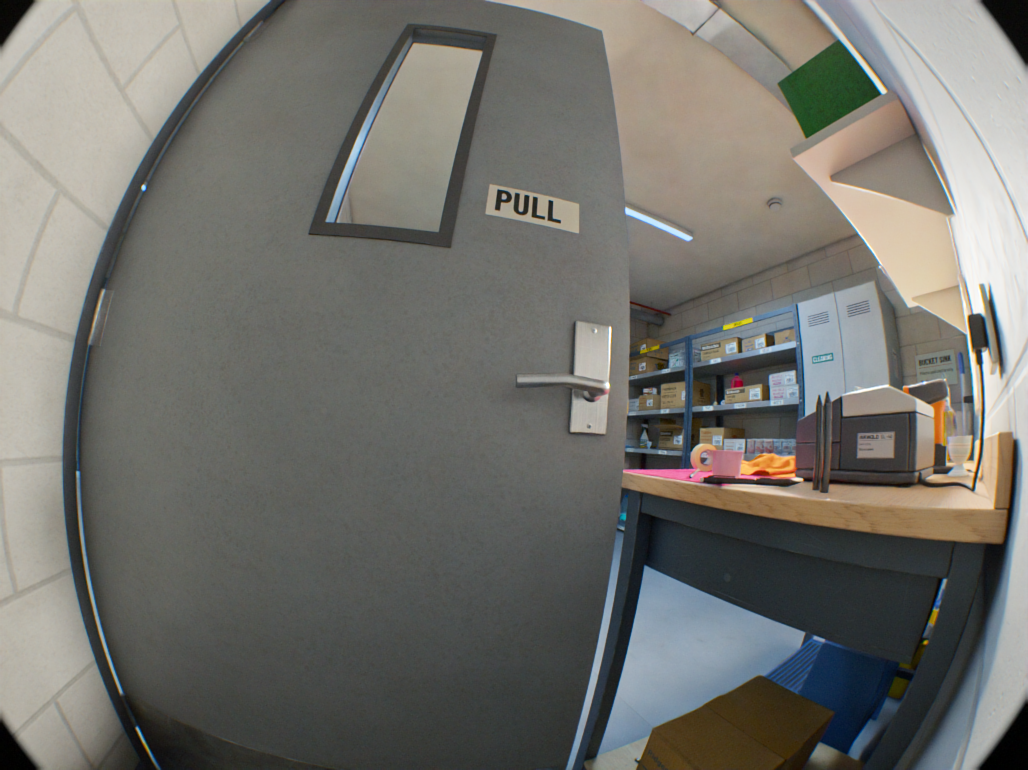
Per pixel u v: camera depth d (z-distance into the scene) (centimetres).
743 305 279.2
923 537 13.9
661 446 320.9
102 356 33.5
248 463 39.0
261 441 39.8
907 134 20.6
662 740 33.1
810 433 41.3
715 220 207.6
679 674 100.7
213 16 29.2
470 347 47.4
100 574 28.0
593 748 48.9
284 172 44.1
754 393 221.4
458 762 37.9
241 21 38.3
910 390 39.1
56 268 21.5
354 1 51.3
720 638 122.8
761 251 228.6
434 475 44.4
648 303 377.4
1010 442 7.5
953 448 25.5
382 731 36.6
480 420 46.5
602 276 53.1
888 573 18.6
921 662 9.5
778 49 72.8
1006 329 8.3
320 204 44.7
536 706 42.4
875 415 31.3
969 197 8.9
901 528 16.3
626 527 58.7
